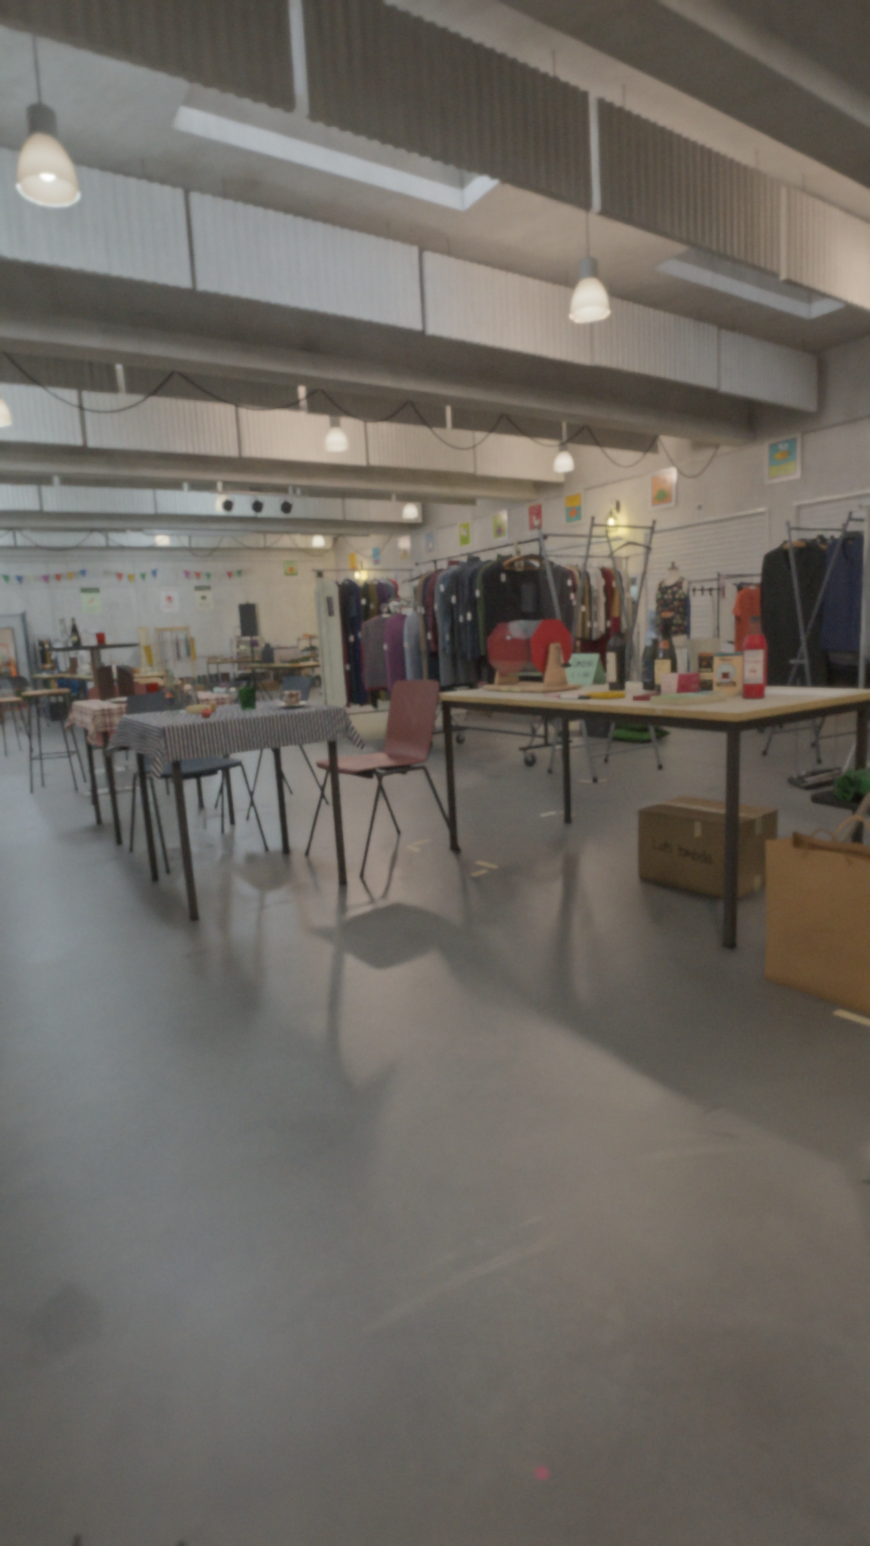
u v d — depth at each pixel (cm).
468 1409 98.3
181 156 484.6
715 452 1015.6
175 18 306.0
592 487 1256.8
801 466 956.0
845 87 341.2
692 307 770.7
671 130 460.1
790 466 966.1
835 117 347.4
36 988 234.4
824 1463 88.5
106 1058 191.5
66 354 584.3
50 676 1209.8
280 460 1117.4
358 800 486.8
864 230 579.0
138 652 1832.5
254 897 309.9
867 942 188.7
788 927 205.3
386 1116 162.4
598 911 273.7
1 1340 111.5
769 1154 143.4
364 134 359.9
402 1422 97.1
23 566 1677.2
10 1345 110.6
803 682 559.4
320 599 843.7
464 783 523.0
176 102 434.0
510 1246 125.4
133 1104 171.2
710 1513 84.1
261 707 327.7
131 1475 91.6
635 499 1187.0
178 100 432.4
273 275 536.7
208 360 621.3
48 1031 206.8
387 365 717.5
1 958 259.5
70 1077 183.4
